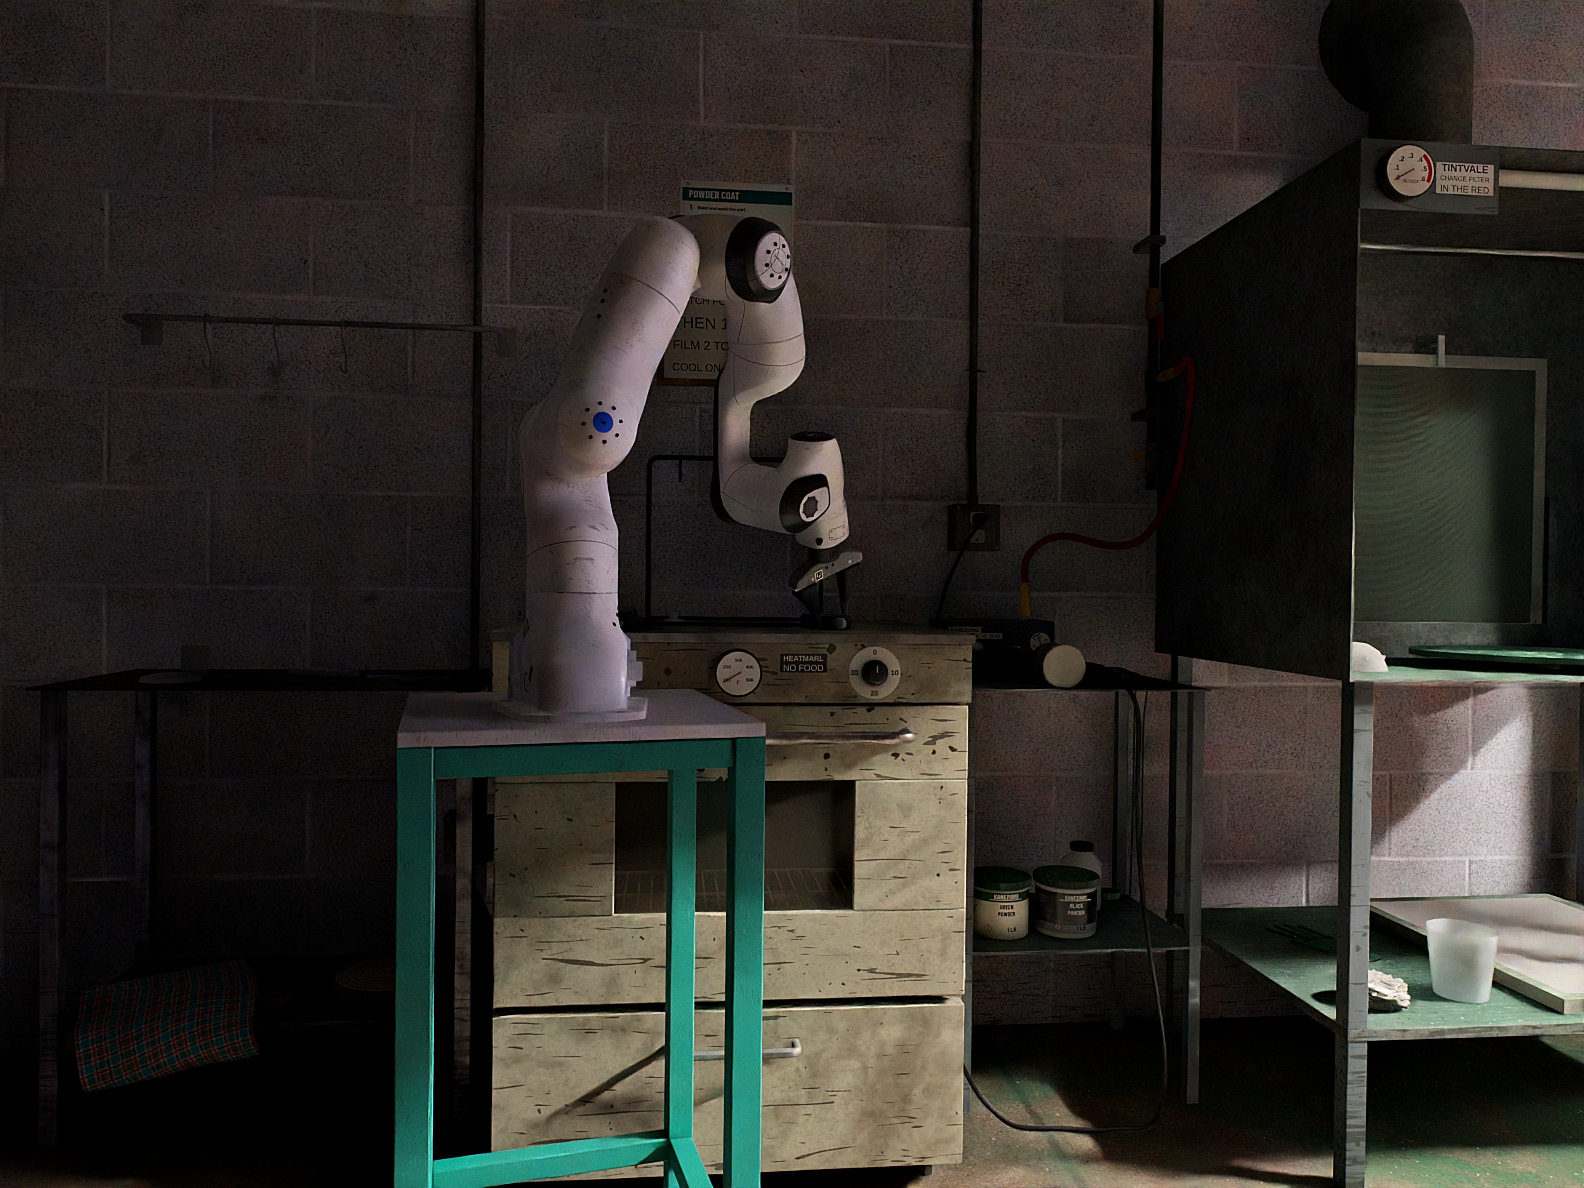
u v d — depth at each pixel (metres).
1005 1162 1.898
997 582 2.476
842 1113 1.767
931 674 1.773
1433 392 2.363
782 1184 1.820
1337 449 1.824
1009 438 2.475
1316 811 2.562
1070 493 2.491
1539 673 1.956
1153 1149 1.947
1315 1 2.537
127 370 2.278
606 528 1.326
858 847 1.764
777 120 2.412
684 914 1.559
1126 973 2.518
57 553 2.268
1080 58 2.481
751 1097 1.227
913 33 2.441
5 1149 1.900
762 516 1.670
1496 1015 1.882
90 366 2.270
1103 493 2.499
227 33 2.290
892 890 1.771
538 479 1.346
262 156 2.300
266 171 2.302
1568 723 2.626
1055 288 2.482
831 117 2.424
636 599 2.392
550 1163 1.510
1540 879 2.623
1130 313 2.501
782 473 1.666
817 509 1.678
